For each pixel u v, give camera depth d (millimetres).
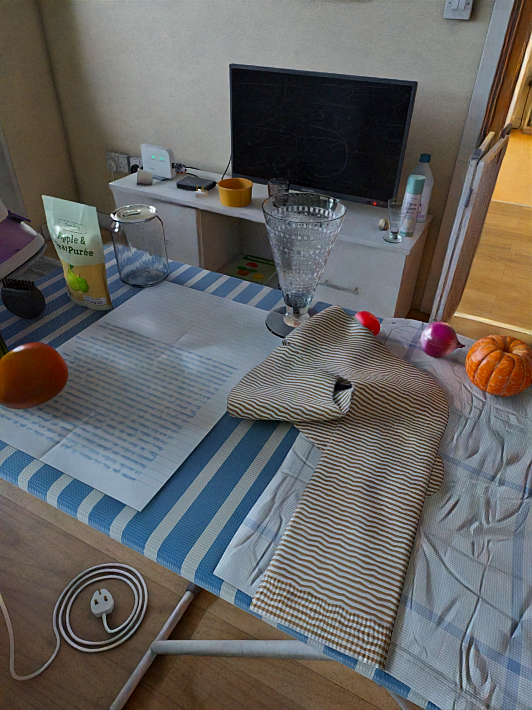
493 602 322
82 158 2785
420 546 353
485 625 310
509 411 467
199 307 601
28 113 2512
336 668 1102
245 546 349
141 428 438
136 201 2259
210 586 334
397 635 304
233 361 518
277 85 1860
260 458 415
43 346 445
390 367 505
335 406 437
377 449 419
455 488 394
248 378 492
